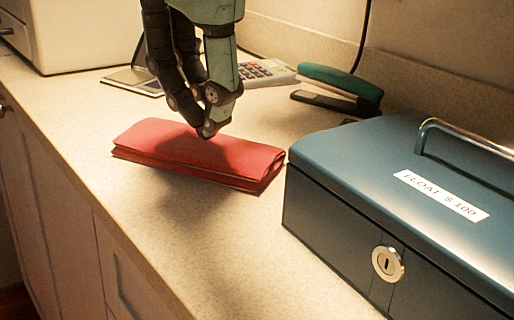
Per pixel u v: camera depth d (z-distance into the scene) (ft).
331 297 1.178
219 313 1.108
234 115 2.187
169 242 1.331
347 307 1.151
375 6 2.368
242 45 3.271
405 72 2.274
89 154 1.764
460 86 2.067
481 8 1.954
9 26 2.730
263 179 1.603
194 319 1.103
